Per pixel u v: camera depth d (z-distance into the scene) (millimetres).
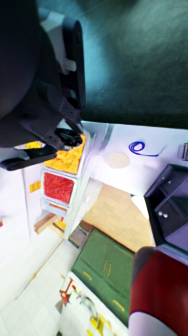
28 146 362
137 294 161
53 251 1605
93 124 395
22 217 571
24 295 1150
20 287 1195
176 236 168
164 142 293
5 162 60
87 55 1066
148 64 841
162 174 309
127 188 405
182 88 783
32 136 62
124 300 1054
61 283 1303
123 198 1403
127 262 1421
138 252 244
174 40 730
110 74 1010
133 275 197
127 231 1560
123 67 937
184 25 687
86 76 1141
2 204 417
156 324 124
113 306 1003
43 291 1207
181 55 734
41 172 501
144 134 313
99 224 1873
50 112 63
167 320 127
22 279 1119
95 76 1090
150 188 346
